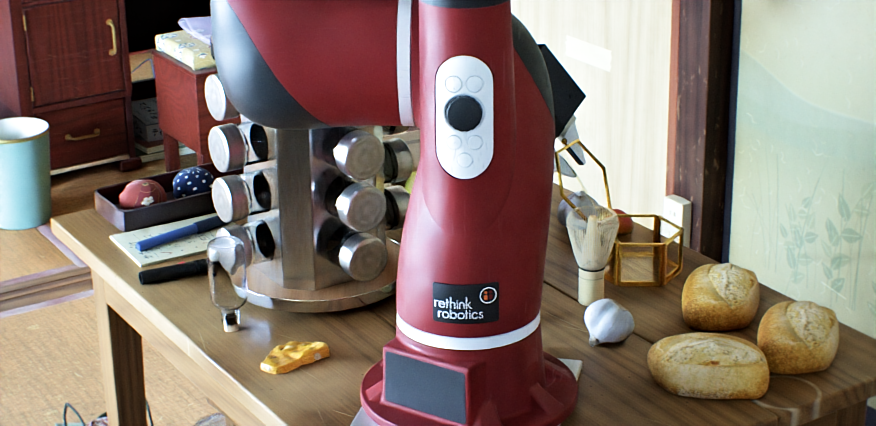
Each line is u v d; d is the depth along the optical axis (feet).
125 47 13.623
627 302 5.843
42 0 13.124
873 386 5.257
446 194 4.730
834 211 9.460
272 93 4.881
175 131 13.512
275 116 4.946
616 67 10.741
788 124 9.638
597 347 5.514
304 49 4.828
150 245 6.353
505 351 4.880
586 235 5.753
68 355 10.719
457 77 4.613
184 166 14.119
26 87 13.258
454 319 4.814
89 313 11.325
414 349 4.926
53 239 12.597
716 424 4.997
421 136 4.786
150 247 6.361
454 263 4.770
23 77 13.217
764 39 9.654
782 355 5.250
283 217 5.737
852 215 9.338
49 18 13.178
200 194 6.679
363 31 4.813
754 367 5.114
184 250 6.344
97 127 13.766
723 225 10.359
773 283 10.067
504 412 4.934
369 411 5.015
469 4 4.546
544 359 5.176
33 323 11.189
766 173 9.903
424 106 4.724
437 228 4.781
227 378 5.389
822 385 5.214
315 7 4.856
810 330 5.302
